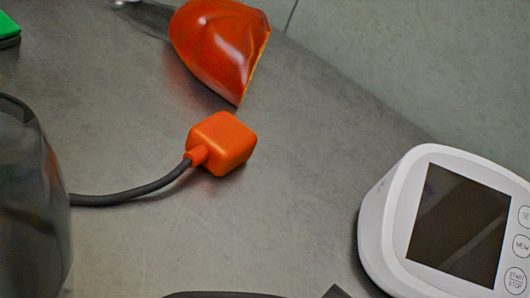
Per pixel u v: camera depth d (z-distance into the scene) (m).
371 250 0.338
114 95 0.395
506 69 0.439
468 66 0.458
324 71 0.522
